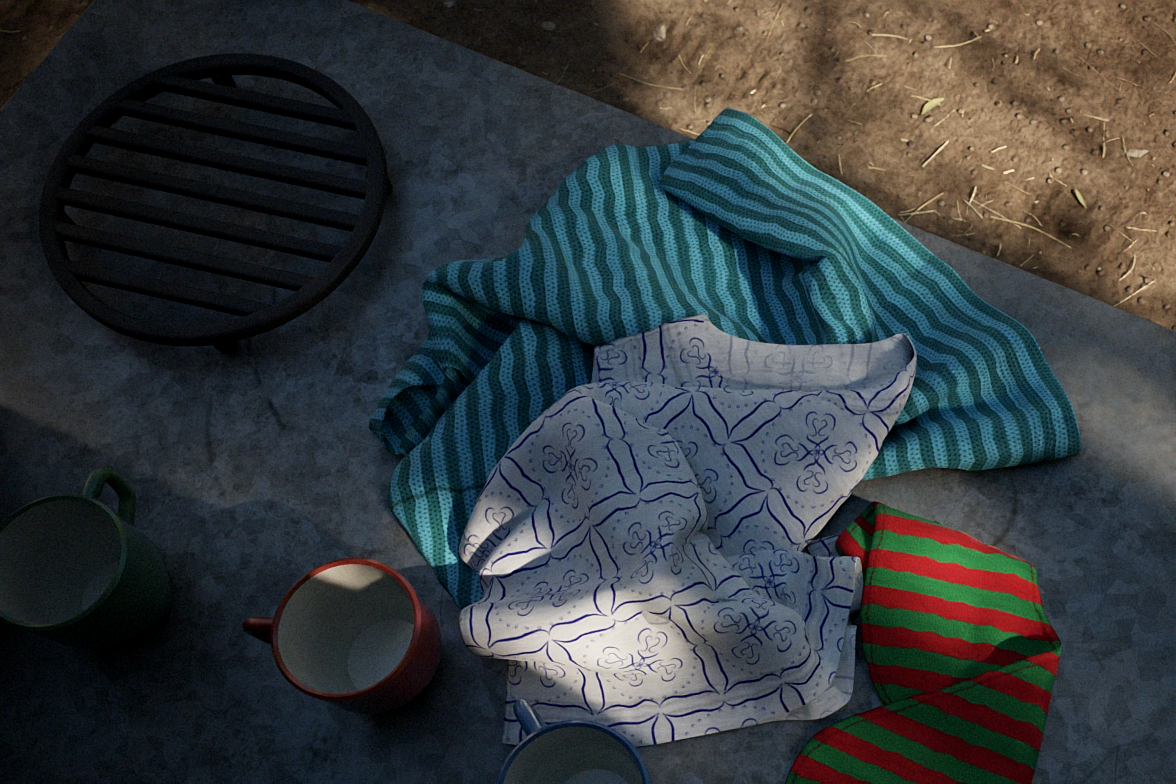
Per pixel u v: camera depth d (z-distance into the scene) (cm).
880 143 161.6
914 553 48.3
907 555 48.2
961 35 167.6
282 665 43.0
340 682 47.2
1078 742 47.2
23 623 43.6
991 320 52.5
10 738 47.8
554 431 47.3
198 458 51.8
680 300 51.6
